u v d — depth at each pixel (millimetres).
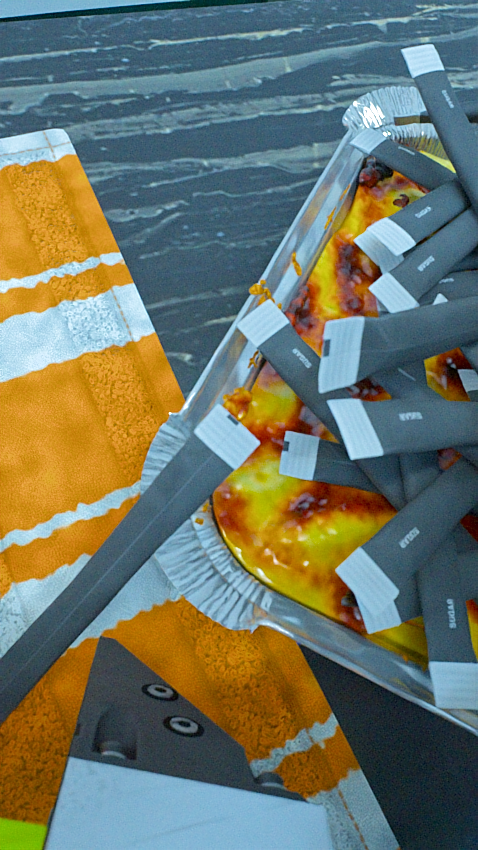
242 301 240
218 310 236
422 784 182
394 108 234
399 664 150
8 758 164
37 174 242
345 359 109
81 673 175
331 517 166
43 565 185
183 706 134
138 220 247
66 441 201
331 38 312
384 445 121
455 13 338
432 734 188
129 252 240
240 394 173
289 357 162
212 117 276
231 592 148
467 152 185
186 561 147
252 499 166
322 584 161
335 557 165
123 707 126
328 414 161
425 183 207
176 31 295
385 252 202
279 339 164
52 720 169
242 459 134
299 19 313
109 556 141
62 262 228
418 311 117
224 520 162
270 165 270
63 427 203
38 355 212
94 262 230
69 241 232
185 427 162
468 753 188
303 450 169
